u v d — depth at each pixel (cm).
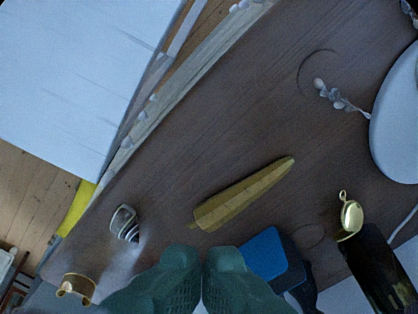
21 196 133.7
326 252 33.1
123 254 32.1
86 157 22.2
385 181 26.0
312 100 20.6
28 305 71.6
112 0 15.0
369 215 29.1
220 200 24.2
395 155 21.5
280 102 20.7
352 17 16.5
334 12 16.4
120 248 31.4
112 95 19.0
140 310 7.2
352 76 19.3
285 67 19.0
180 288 9.0
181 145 23.0
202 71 38.0
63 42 16.4
